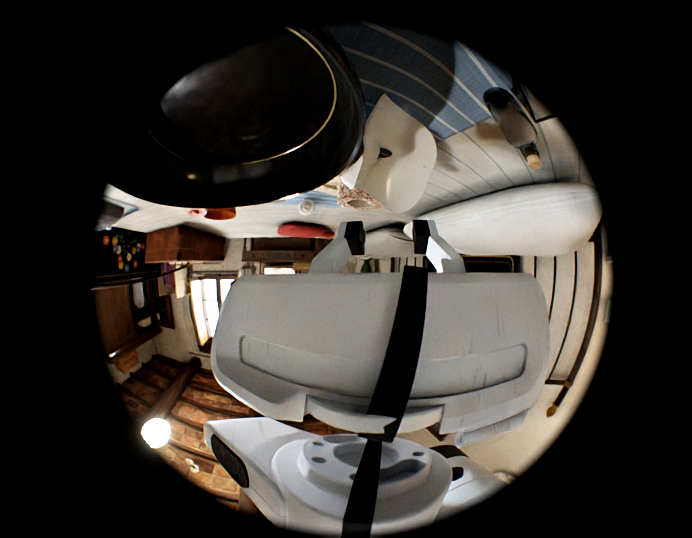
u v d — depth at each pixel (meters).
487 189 0.273
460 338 0.054
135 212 0.155
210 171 0.182
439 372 0.051
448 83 0.053
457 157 0.200
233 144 0.148
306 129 0.161
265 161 0.224
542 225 0.139
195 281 2.022
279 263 2.523
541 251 0.211
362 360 0.062
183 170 0.129
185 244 0.539
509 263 0.535
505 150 0.118
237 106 0.076
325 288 0.078
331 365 0.063
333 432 1.499
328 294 0.076
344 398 0.052
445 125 0.127
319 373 0.062
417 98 0.093
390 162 0.199
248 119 0.107
